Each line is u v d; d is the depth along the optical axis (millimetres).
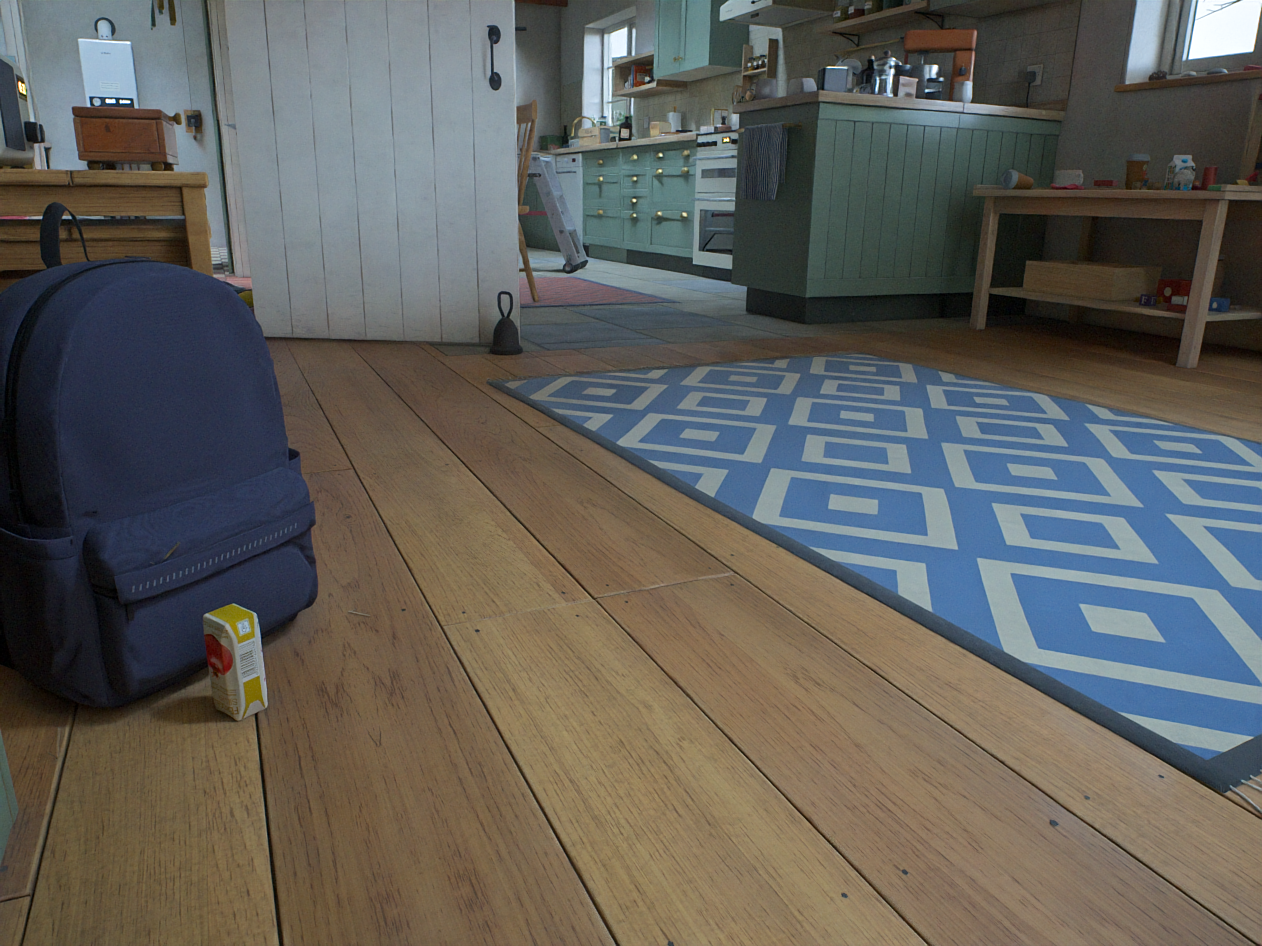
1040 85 4072
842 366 2802
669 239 6334
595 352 3006
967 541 1365
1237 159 3334
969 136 3814
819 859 705
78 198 1058
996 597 1172
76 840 708
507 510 1483
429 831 729
